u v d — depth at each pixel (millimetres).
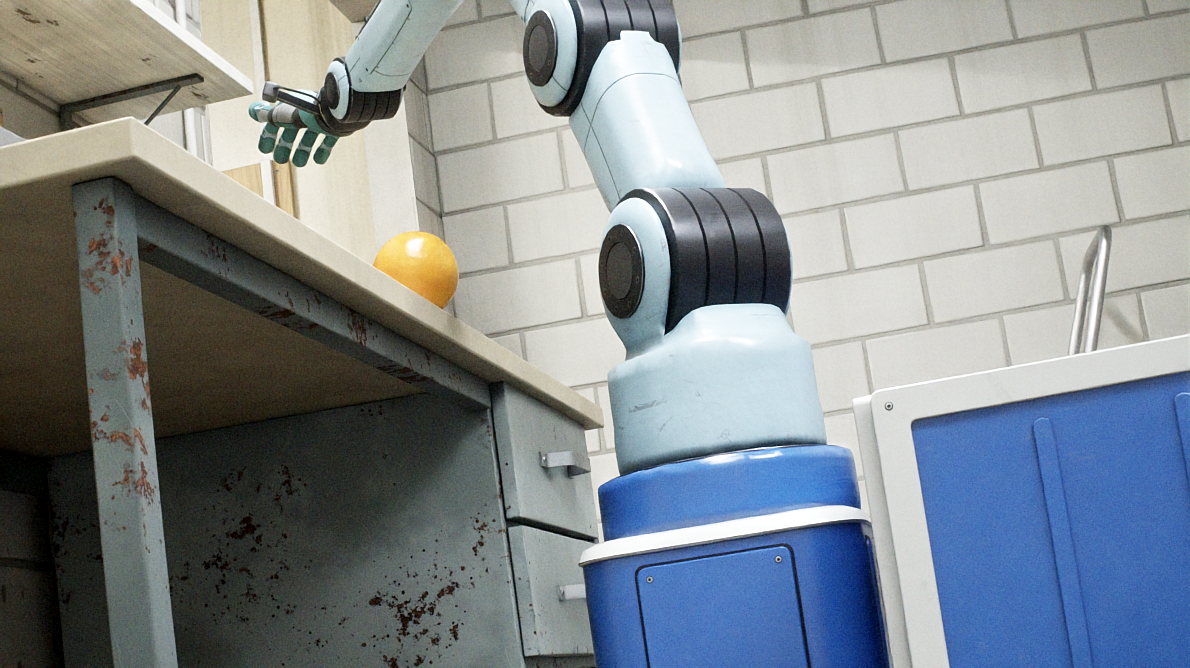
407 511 1962
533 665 1957
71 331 1483
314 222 4248
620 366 1384
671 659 1262
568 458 2102
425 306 1658
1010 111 3939
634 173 1440
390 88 2049
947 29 4000
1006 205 3907
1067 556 1059
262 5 4376
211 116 4354
